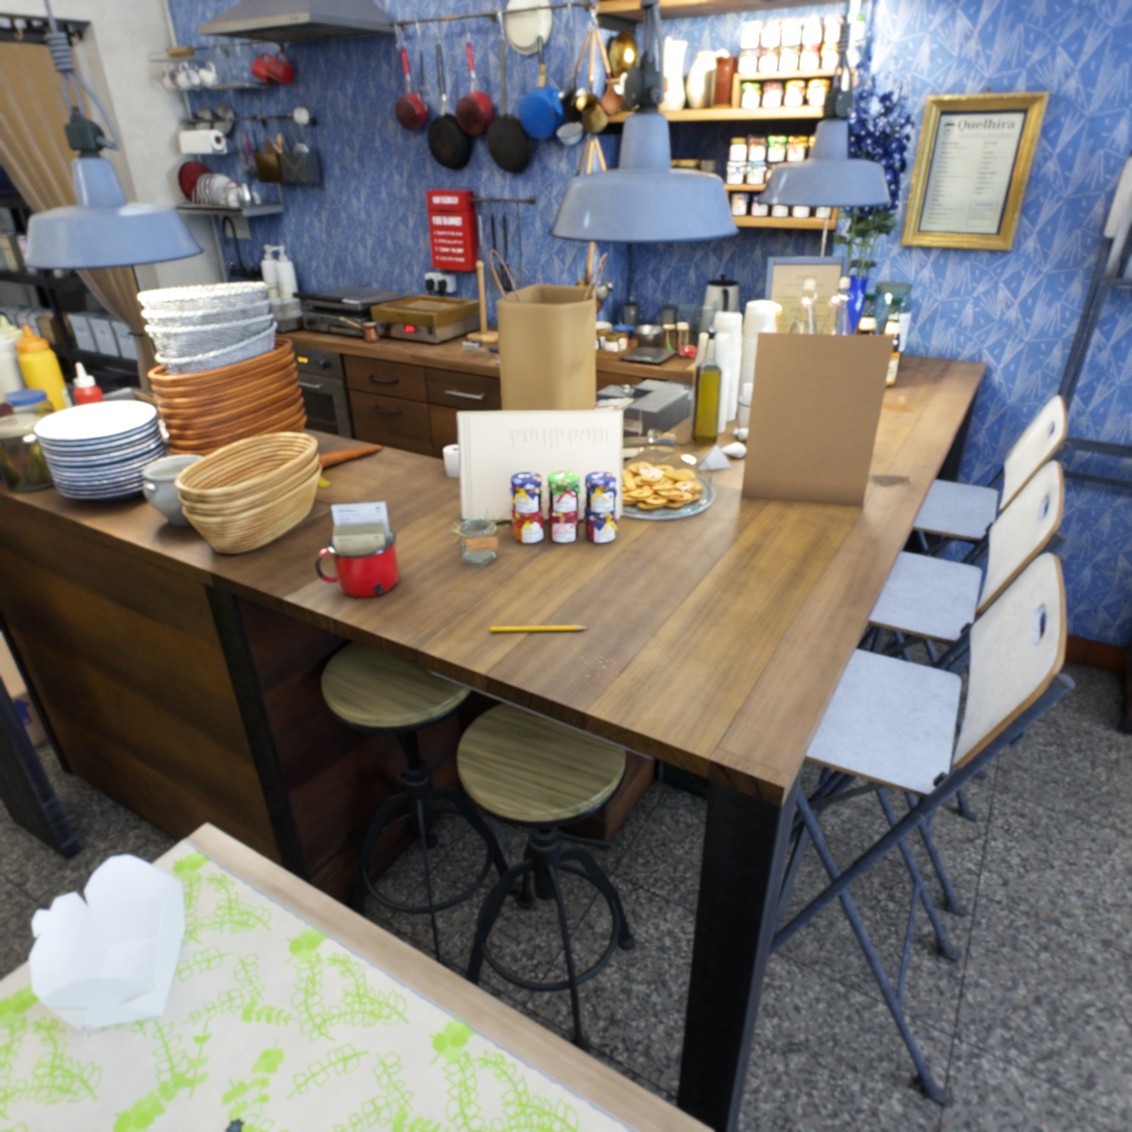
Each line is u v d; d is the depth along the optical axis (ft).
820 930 5.977
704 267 10.199
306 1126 2.648
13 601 6.416
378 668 5.106
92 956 3.123
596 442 4.829
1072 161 7.016
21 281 15.273
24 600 6.276
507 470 4.877
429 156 10.435
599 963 5.171
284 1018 2.974
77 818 7.108
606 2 8.447
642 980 5.652
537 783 4.428
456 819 7.013
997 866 6.460
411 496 5.361
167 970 3.040
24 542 5.769
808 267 7.684
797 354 4.726
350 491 5.457
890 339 4.570
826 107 5.805
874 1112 4.868
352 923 3.331
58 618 6.061
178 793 6.327
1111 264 7.010
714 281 9.686
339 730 5.574
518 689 3.502
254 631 4.682
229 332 5.305
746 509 5.077
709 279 10.232
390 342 10.284
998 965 5.701
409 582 4.330
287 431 5.939
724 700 3.386
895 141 6.984
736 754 3.093
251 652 4.701
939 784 3.848
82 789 7.426
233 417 5.457
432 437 10.156
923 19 7.135
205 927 3.322
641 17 8.970
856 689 4.708
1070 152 6.997
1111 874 6.371
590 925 6.052
